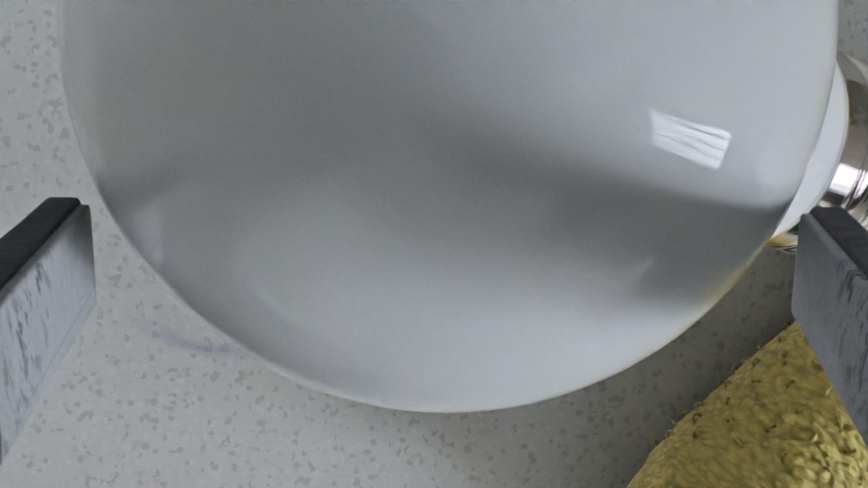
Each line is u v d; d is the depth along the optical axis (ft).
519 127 0.385
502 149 0.386
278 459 1.033
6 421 0.408
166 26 0.403
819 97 0.450
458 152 0.386
